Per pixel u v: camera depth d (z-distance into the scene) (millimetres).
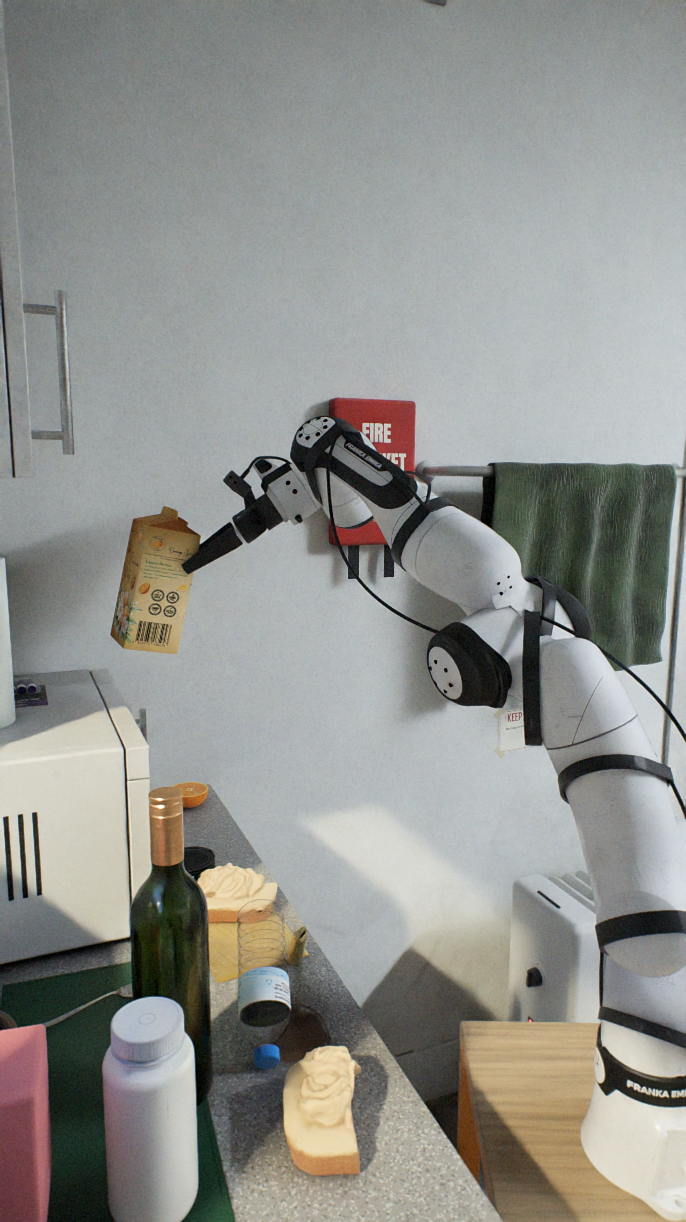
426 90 1574
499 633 951
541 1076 1083
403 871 1842
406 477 1063
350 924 1809
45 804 975
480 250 1672
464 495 1749
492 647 939
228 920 1091
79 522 1451
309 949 1041
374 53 1524
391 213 1585
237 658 1607
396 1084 810
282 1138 744
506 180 1670
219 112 1434
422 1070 1939
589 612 1786
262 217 1491
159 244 1430
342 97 1513
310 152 1506
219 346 1497
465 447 1731
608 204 1773
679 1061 889
